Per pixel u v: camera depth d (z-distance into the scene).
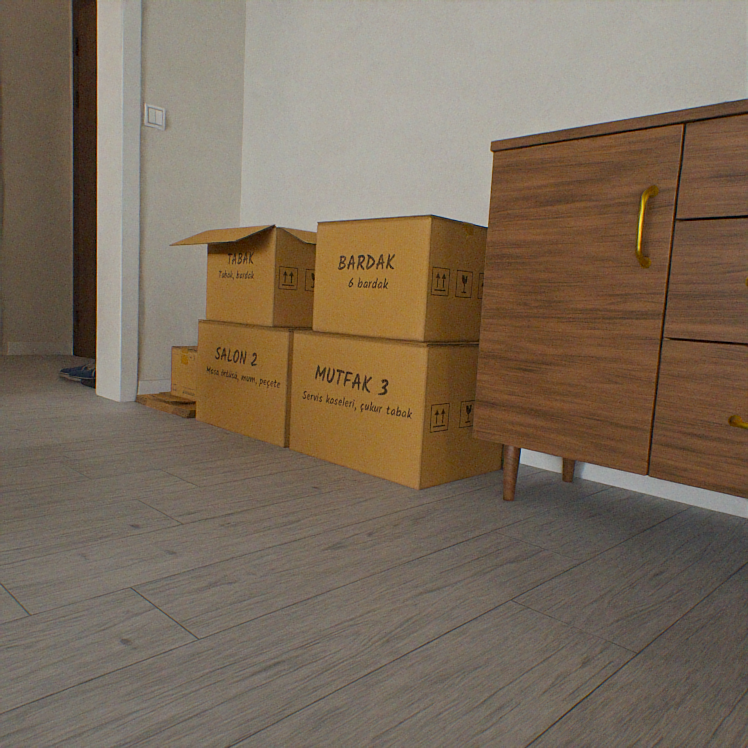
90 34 3.758
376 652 0.810
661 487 1.591
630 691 0.759
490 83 1.901
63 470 1.538
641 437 1.211
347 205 2.345
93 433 1.948
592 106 1.687
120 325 2.489
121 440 1.877
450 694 0.731
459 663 0.796
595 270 1.260
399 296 1.585
